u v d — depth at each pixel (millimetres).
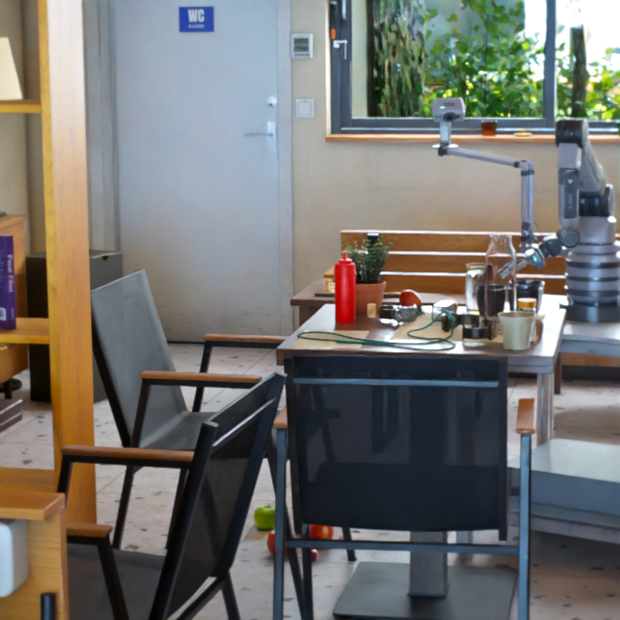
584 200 4965
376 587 4703
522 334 4223
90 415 4424
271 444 4419
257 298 8298
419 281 6082
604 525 4832
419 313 4719
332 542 3877
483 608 4528
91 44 8083
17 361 6985
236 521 3567
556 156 7736
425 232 6018
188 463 3622
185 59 8178
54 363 4192
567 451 5229
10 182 8049
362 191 7945
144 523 5393
